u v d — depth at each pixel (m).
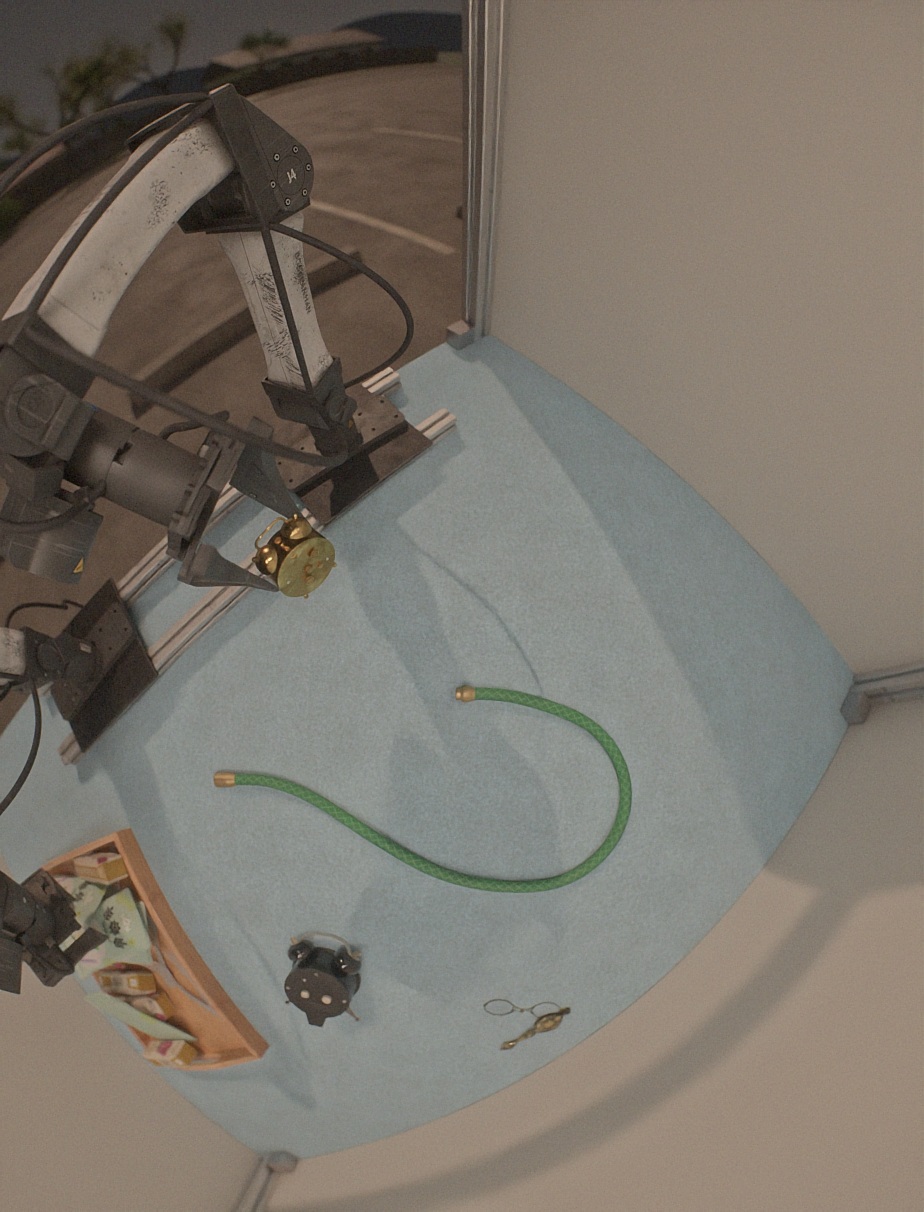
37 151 0.052
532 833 0.432
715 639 0.495
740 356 0.354
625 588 0.521
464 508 0.561
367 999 0.363
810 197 0.156
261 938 0.389
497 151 0.336
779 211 0.192
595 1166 0.114
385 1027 0.347
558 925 0.392
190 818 0.439
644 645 0.497
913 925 0.128
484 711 0.479
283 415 0.440
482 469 0.580
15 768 0.447
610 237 0.361
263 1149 0.219
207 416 0.173
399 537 0.550
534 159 0.327
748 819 0.416
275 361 0.363
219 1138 0.207
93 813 0.434
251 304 0.301
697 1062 0.188
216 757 0.465
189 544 0.285
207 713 0.483
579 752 0.460
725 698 0.470
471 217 0.443
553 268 0.461
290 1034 0.336
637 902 0.395
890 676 0.382
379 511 0.563
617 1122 0.163
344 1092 0.297
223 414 0.268
